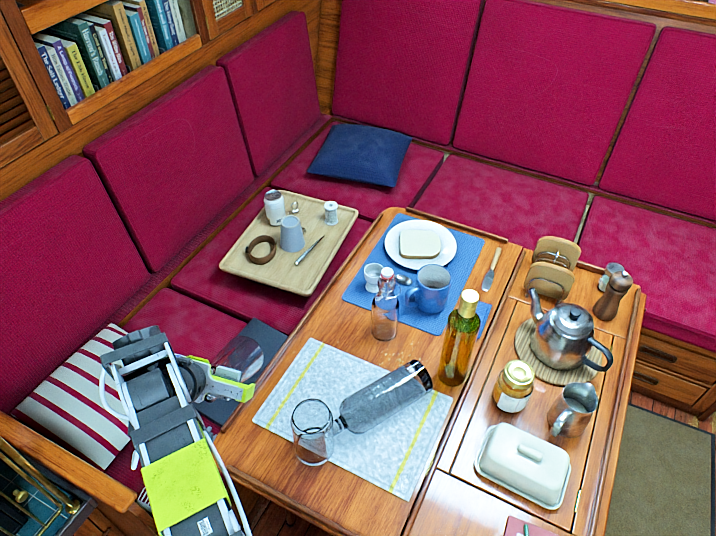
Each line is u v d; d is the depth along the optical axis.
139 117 1.521
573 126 1.968
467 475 0.990
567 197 2.018
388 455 1.011
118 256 1.555
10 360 1.334
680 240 1.849
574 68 1.878
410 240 1.391
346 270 1.348
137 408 0.617
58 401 1.307
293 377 1.127
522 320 1.241
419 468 0.994
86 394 1.311
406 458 1.007
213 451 0.624
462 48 2.023
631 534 1.604
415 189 2.056
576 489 0.974
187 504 0.528
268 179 2.089
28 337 1.357
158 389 0.626
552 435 1.009
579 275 1.341
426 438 1.034
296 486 0.974
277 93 2.017
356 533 0.919
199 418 0.616
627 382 1.156
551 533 0.913
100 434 1.256
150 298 1.690
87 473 1.090
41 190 1.300
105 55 1.436
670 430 1.836
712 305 1.653
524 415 1.074
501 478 0.971
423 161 2.173
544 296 1.292
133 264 1.619
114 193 1.495
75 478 1.083
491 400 1.097
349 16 2.156
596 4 1.817
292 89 2.098
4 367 1.326
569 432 1.026
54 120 1.327
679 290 1.692
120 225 1.540
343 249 1.810
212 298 1.672
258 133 1.993
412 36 2.073
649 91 1.820
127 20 1.460
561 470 0.938
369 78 2.230
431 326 1.223
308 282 1.618
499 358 1.168
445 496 0.963
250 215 1.934
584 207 1.993
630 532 1.608
